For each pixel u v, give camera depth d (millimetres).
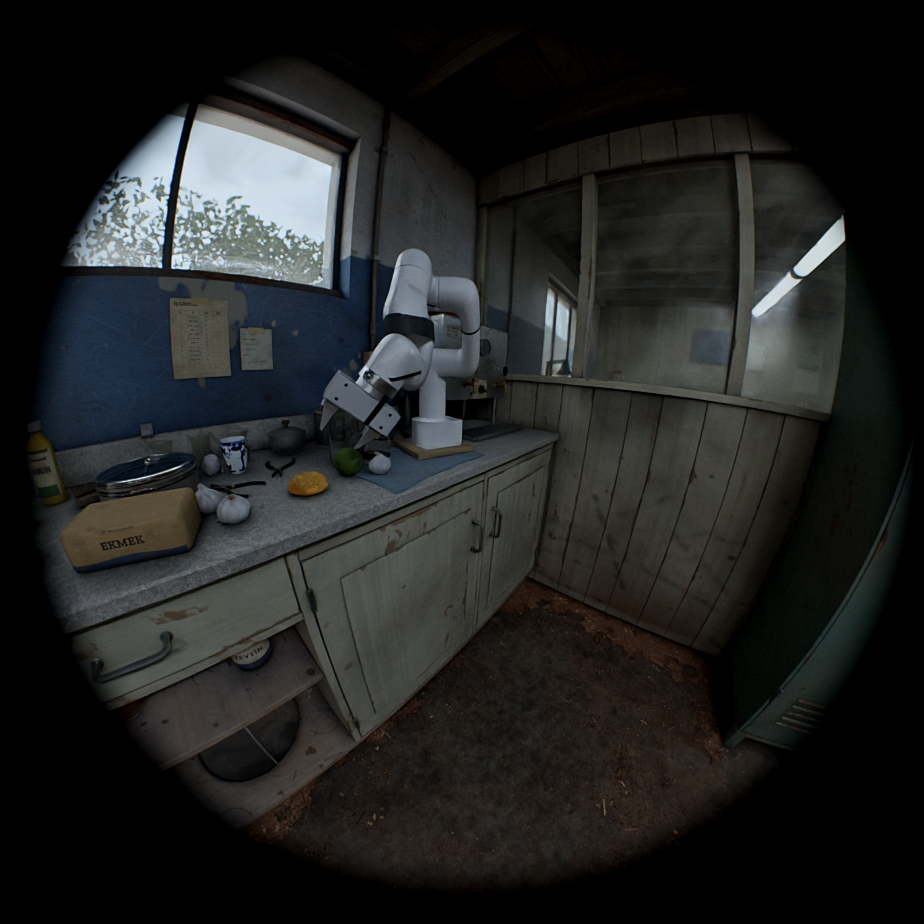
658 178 1042
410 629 642
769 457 695
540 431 1188
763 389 2359
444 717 734
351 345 906
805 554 546
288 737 519
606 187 1227
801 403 2093
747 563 770
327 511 420
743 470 757
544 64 552
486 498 820
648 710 711
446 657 839
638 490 1013
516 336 1775
